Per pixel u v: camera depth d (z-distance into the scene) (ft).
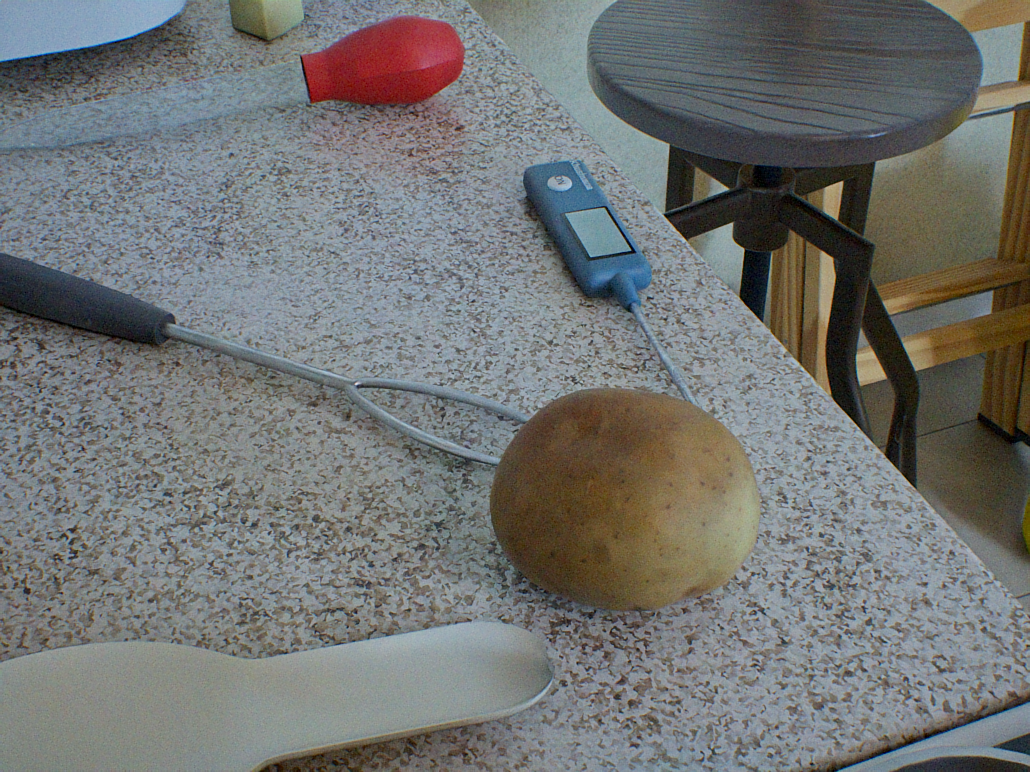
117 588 1.740
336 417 1.988
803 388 2.029
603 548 1.547
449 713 1.543
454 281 2.245
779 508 1.838
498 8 5.135
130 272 2.272
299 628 1.687
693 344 2.112
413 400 2.016
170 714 1.568
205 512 1.842
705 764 1.532
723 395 2.018
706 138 3.594
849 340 4.105
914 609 1.701
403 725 1.522
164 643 1.622
